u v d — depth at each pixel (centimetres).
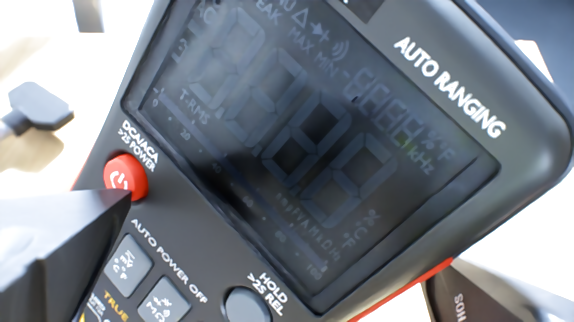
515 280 10.0
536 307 8.4
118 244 12.5
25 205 8.4
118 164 11.3
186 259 11.4
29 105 27.8
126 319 13.3
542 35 159.7
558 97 7.3
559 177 7.5
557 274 23.0
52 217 8.1
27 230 7.2
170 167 10.8
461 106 7.3
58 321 7.5
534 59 32.9
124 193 10.8
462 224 7.9
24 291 6.1
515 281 9.9
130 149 11.2
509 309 8.0
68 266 7.5
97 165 12.0
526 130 7.0
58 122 27.2
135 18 140.9
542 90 7.3
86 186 12.5
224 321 11.4
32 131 29.1
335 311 9.7
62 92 31.3
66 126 29.4
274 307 10.4
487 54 7.1
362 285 9.2
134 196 11.4
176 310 12.0
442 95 7.4
